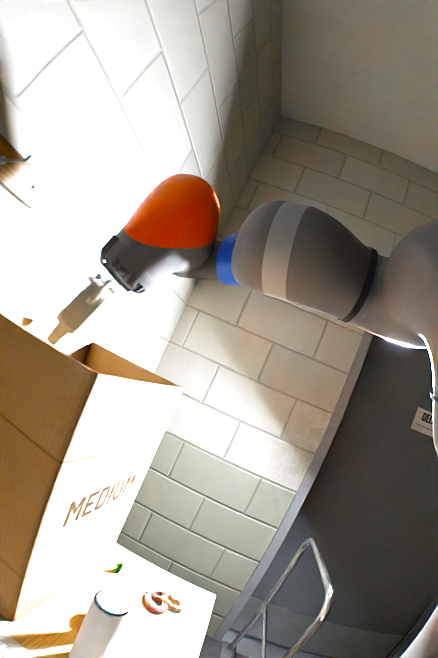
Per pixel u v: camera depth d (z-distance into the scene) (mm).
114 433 430
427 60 943
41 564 341
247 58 1030
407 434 1512
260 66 1172
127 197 813
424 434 1496
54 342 458
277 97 1571
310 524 1500
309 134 1730
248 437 1473
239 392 1518
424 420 1510
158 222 452
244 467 1449
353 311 408
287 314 1553
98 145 621
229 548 1382
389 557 1391
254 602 1444
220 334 1580
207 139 1076
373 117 1462
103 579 512
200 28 688
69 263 712
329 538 1469
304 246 370
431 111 1207
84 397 336
